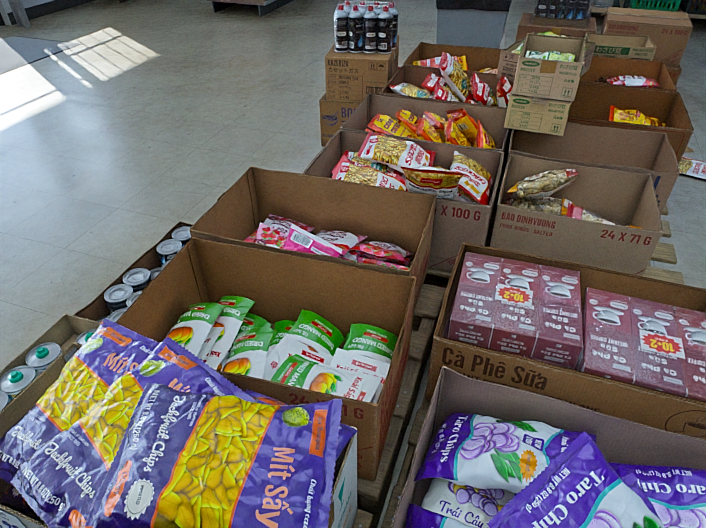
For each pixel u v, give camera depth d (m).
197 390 0.832
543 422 1.066
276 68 3.633
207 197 2.267
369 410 0.932
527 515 0.798
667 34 2.720
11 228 2.087
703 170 2.390
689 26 2.669
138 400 0.813
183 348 0.915
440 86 2.197
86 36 4.308
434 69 2.427
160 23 4.628
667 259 1.704
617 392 1.040
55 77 3.512
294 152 2.605
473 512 0.973
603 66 2.556
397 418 1.224
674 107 2.159
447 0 2.925
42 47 4.039
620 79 2.445
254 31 4.399
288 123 2.887
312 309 1.363
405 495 0.909
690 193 2.270
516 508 0.818
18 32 4.418
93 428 0.780
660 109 2.211
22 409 0.946
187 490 0.664
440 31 3.052
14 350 1.571
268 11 4.903
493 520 0.824
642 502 0.767
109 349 0.957
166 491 0.665
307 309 1.368
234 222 1.585
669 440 0.969
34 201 2.249
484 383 1.060
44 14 4.880
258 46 4.053
